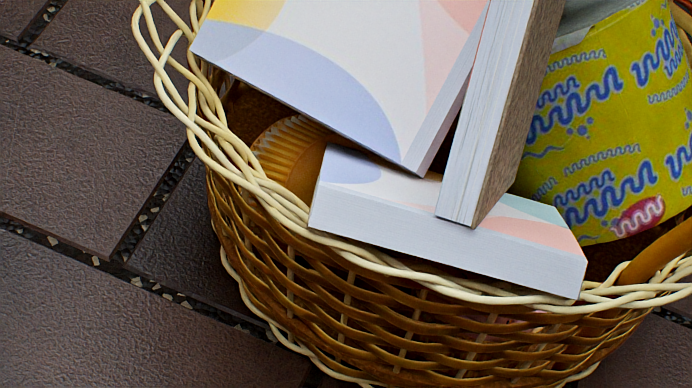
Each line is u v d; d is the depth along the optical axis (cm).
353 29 62.8
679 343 74.3
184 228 73.7
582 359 67.0
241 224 65.8
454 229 55.9
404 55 62.5
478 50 54.4
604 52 64.5
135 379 67.7
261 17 63.4
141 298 70.6
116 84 79.4
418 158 62.0
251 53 63.3
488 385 67.5
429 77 62.3
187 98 79.4
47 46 80.1
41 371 67.1
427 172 65.6
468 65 62.1
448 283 56.5
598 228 66.3
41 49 80.0
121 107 78.2
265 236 64.8
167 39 82.0
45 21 81.5
